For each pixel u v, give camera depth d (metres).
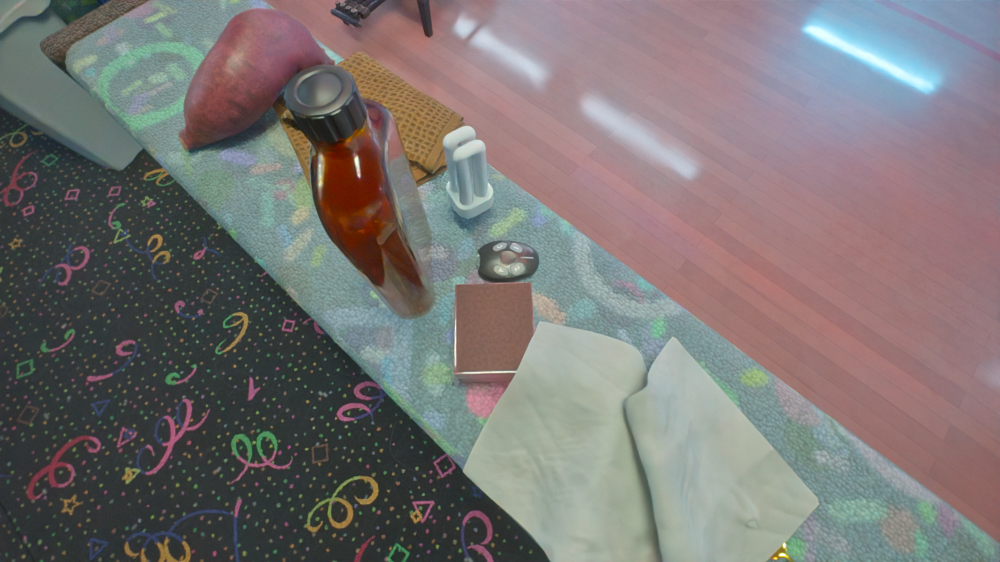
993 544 0.302
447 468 1.129
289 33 0.412
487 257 0.370
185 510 1.092
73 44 0.490
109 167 1.491
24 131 1.568
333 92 0.182
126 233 1.402
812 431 0.327
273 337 1.266
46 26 1.133
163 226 1.412
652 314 0.363
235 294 1.318
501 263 0.368
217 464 1.133
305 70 0.187
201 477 1.122
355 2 1.654
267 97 0.406
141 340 1.263
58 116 1.256
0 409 1.189
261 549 1.059
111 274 1.346
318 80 0.183
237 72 0.380
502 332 0.301
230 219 0.406
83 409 1.189
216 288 1.326
